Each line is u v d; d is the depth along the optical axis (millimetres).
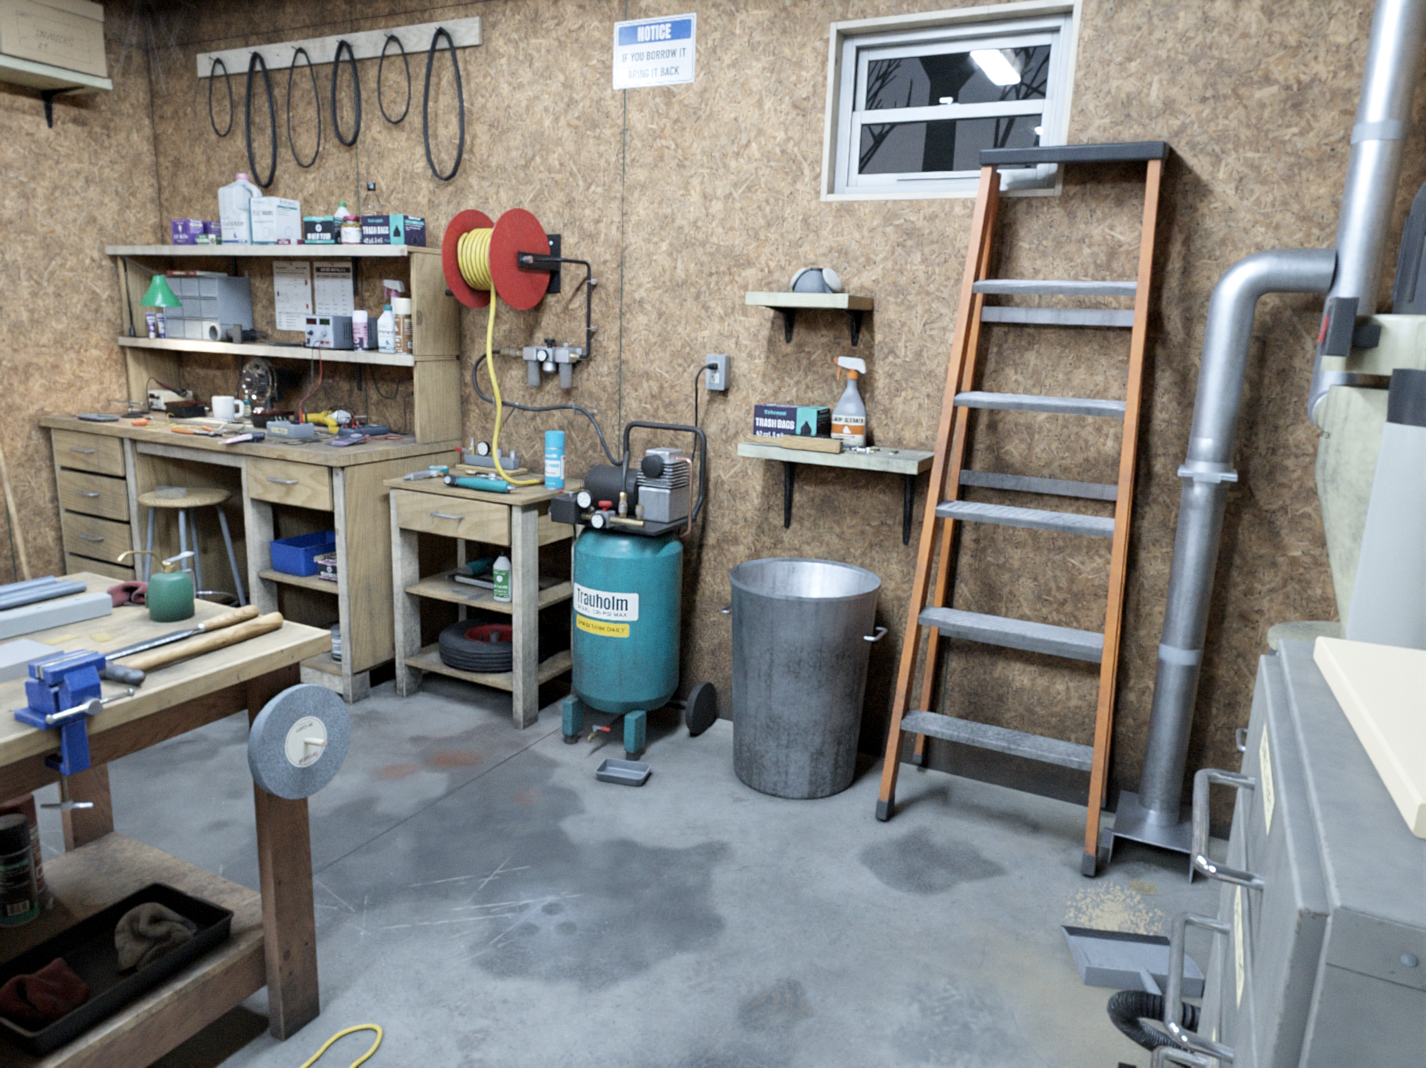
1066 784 2914
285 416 3722
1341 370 1904
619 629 3023
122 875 2000
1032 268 2705
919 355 2892
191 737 3142
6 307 3836
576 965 2109
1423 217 1834
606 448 3306
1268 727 678
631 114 3187
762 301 2846
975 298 2653
